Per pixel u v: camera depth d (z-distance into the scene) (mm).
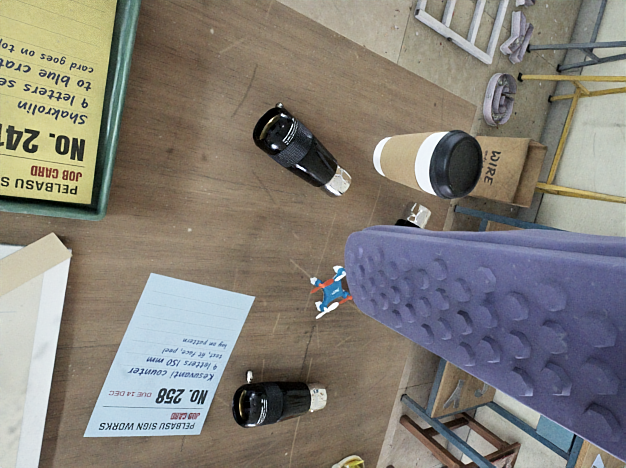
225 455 414
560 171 2019
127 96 284
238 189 350
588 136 1932
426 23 1452
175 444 376
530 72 1913
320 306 424
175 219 325
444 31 1492
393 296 64
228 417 404
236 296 374
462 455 2273
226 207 348
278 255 391
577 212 1932
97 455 336
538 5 1821
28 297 275
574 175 1963
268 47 334
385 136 433
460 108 492
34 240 273
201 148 323
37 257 272
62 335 298
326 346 459
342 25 1267
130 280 316
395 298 63
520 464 2010
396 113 434
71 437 320
